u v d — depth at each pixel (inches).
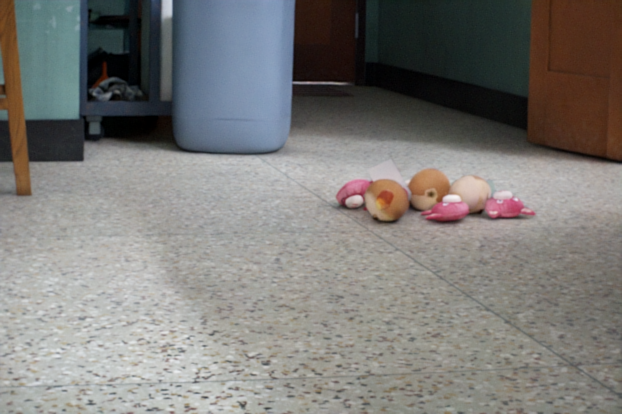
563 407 59.48
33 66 133.61
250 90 141.19
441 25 206.31
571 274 87.31
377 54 239.99
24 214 104.80
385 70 233.62
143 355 66.45
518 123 175.81
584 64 147.79
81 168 130.64
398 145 154.34
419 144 155.77
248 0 139.78
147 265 87.33
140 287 81.08
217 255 91.03
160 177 125.81
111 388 60.89
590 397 60.97
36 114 134.33
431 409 59.01
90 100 157.75
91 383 61.54
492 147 154.62
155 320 73.35
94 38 229.56
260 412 58.12
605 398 60.83
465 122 181.75
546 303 79.19
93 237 96.22
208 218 104.93
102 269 85.77
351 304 78.09
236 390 61.18
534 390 61.99
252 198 114.93
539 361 66.85
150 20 150.70
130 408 58.12
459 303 78.84
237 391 61.03
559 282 84.89
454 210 104.46
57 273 84.25
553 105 152.74
